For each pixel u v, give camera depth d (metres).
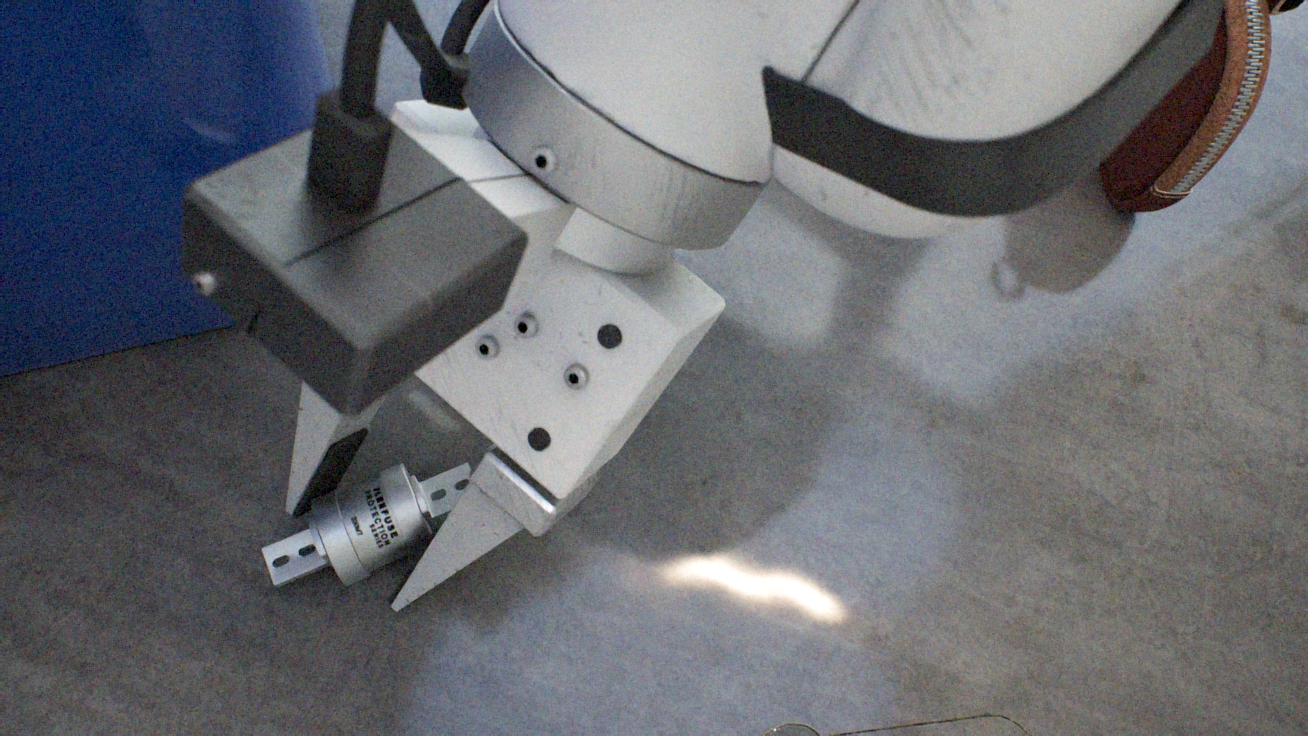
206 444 0.334
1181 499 0.366
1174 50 0.185
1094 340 0.386
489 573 0.329
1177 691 0.340
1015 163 0.173
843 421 0.362
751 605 0.334
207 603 0.316
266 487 0.331
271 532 0.326
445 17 0.407
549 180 0.216
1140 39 0.163
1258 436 0.379
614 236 0.233
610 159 0.212
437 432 0.344
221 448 0.334
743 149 0.216
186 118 0.239
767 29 0.190
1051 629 0.343
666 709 0.319
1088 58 0.154
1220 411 0.381
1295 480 0.374
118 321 0.318
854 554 0.345
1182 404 0.380
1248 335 0.394
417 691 0.313
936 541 0.350
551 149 0.212
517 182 0.210
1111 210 0.409
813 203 0.217
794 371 0.367
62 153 0.232
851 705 0.326
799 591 0.338
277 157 0.172
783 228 0.389
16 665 0.303
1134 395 0.379
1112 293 0.395
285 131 0.277
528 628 0.324
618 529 0.339
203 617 0.314
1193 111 0.352
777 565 0.340
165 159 0.247
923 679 0.332
